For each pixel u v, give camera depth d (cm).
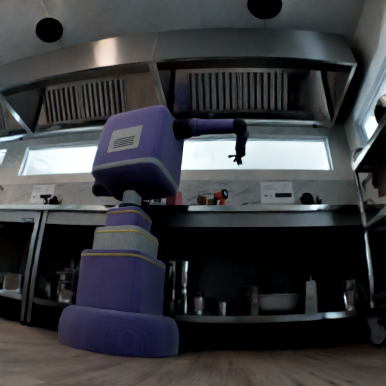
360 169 139.0
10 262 252.0
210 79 271.0
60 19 218.8
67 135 309.6
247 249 240.7
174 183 160.8
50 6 203.4
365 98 224.2
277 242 235.0
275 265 233.0
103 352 99.1
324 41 214.7
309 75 258.9
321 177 261.4
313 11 208.8
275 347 170.3
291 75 261.0
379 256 206.5
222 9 217.9
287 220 175.9
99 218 187.2
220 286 230.1
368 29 193.8
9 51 243.6
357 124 256.1
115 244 132.4
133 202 150.8
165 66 267.2
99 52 230.6
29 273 174.0
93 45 237.0
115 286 119.5
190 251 244.2
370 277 118.6
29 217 192.4
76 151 430.5
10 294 168.5
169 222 182.0
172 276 207.4
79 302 121.5
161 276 142.2
